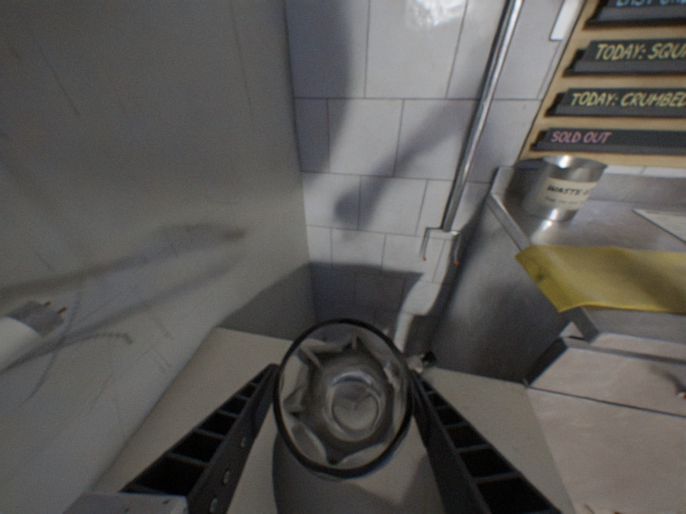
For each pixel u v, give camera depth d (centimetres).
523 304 47.0
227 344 40.5
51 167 20.3
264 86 51.0
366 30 54.8
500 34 50.9
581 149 55.5
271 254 63.9
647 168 59.2
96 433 26.3
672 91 47.4
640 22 45.4
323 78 61.9
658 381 35.8
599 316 32.5
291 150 68.8
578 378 39.0
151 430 30.5
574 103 51.4
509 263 53.8
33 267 19.9
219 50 37.3
